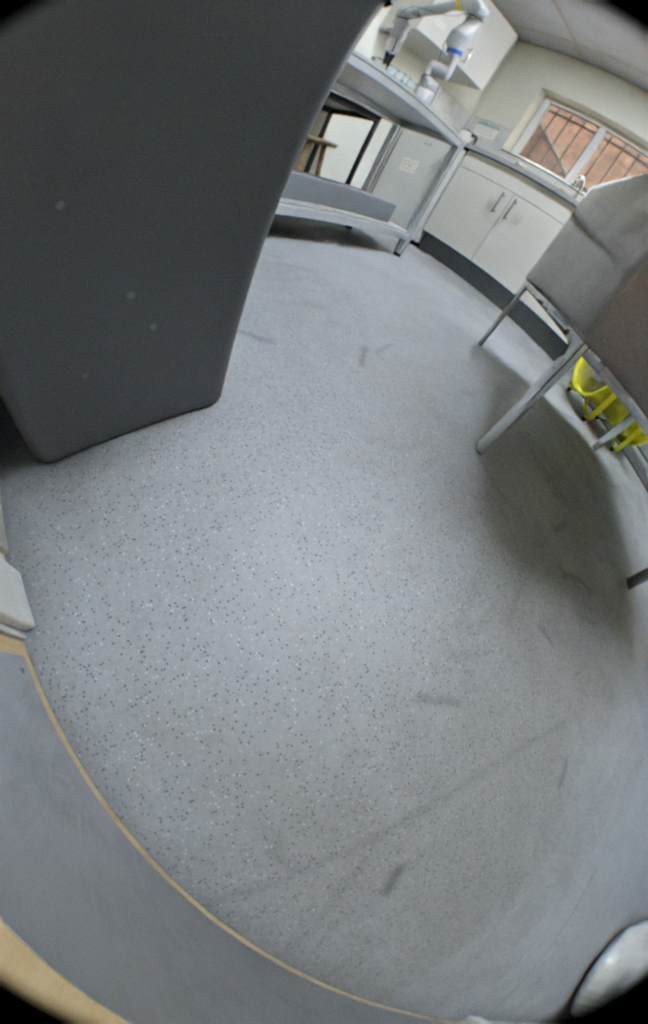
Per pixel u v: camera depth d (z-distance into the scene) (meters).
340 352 0.586
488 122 1.116
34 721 0.140
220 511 0.341
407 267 1.250
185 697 0.237
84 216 0.123
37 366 0.191
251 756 0.228
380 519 0.411
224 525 0.334
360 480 0.433
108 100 0.058
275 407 0.448
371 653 0.317
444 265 1.769
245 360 0.480
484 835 0.225
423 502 0.455
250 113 0.114
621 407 0.962
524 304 1.499
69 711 0.189
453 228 1.525
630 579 0.612
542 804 0.259
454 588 0.398
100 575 0.261
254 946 0.099
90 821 0.114
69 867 0.061
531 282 0.651
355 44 0.071
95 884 0.064
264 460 0.395
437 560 0.411
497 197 1.198
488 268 1.509
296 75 0.092
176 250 0.195
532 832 0.232
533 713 0.336
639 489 1.140
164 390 0.327
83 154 0.083
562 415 0.991
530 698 0.348
